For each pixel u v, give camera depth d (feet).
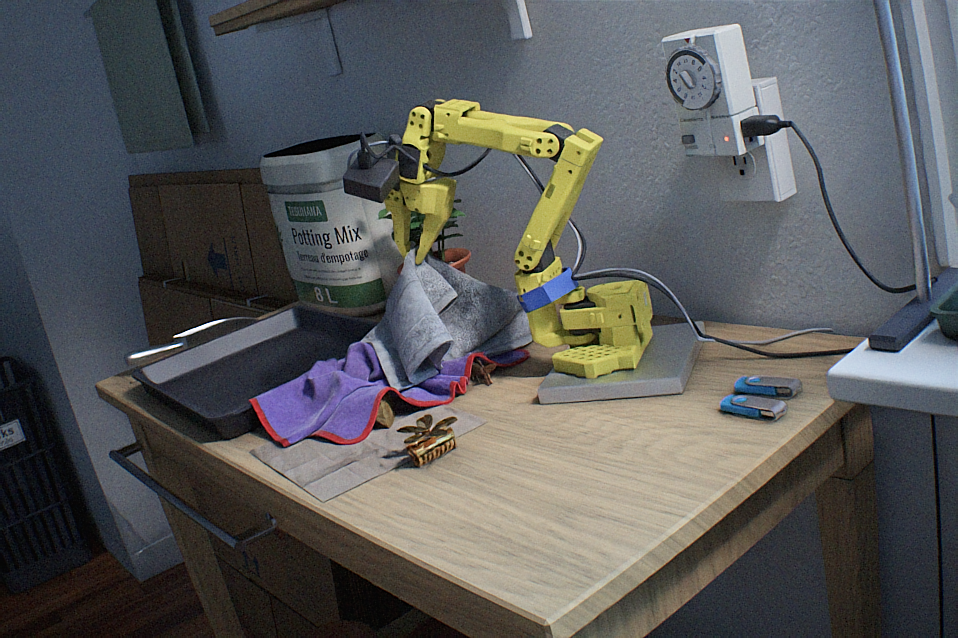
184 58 6.139
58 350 7.460
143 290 7.416
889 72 2.253
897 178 2.773
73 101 7.544
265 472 3.108
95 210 7.659
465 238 4.594
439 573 2.292
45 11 7.390
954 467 2.858
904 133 2.271
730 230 3.350
